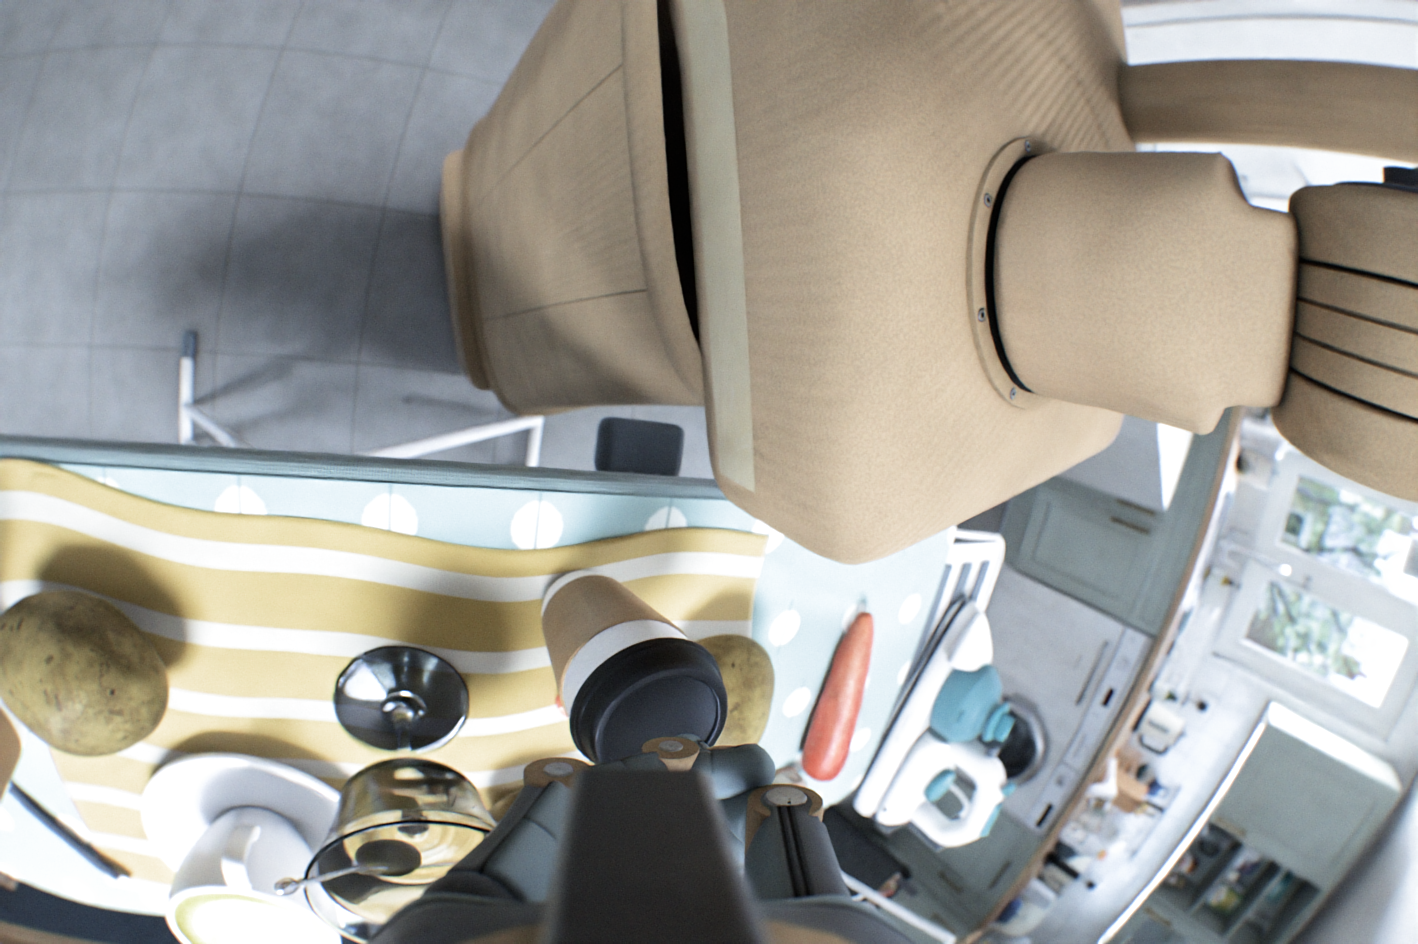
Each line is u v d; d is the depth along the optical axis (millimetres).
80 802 131
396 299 865
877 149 148
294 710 208
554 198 364
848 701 391
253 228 669
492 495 239
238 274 681
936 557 449
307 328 788
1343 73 92
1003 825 1984
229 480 170
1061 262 145
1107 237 130
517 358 641
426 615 236
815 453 204
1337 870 835
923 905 2088
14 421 444
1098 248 133
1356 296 73
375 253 815
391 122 739
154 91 444
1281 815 1131
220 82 521
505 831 74
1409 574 1004
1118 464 1382
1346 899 781
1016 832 1922
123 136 440
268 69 565
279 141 637
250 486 176
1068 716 1857
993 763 462
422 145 788
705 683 197
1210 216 103
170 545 158
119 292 543
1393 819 777
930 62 138
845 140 150
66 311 477
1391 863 633
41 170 342
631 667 184
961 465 206
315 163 692
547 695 285
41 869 104
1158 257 118
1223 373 120
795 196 173
